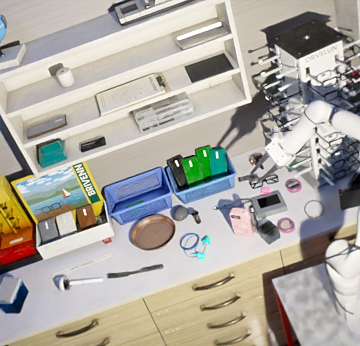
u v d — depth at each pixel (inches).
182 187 97.91
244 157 100.90
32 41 81.86
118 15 76.68
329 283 75.50
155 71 88.73
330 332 69.74
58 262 93.61
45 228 94.73
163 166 100.66
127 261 88.94
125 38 84.48
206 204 94.00
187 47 79.08
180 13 74.94
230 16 77.13
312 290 75.44
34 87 84.42
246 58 90.63
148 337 90.62
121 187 100.01
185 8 74.65
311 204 86.72
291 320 72.77
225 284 86.25
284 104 92.00
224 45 87.93
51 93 81.00
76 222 97.26
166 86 84.31
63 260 93.63
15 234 96.99
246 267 84.79
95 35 76.34
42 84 84.41
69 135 92.86
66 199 93.82
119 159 97.95
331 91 75.12
